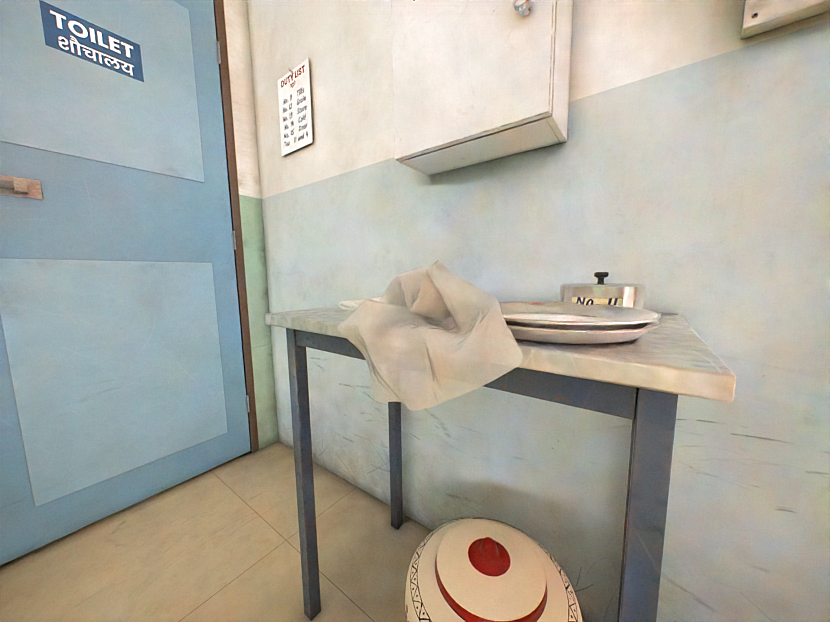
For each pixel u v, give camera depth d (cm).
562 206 67.0
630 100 58.2
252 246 139.1
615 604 69.0
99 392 101.8
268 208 138.4
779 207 48.6
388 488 110.1
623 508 66.1
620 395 31.0
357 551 92.6
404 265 95.1
